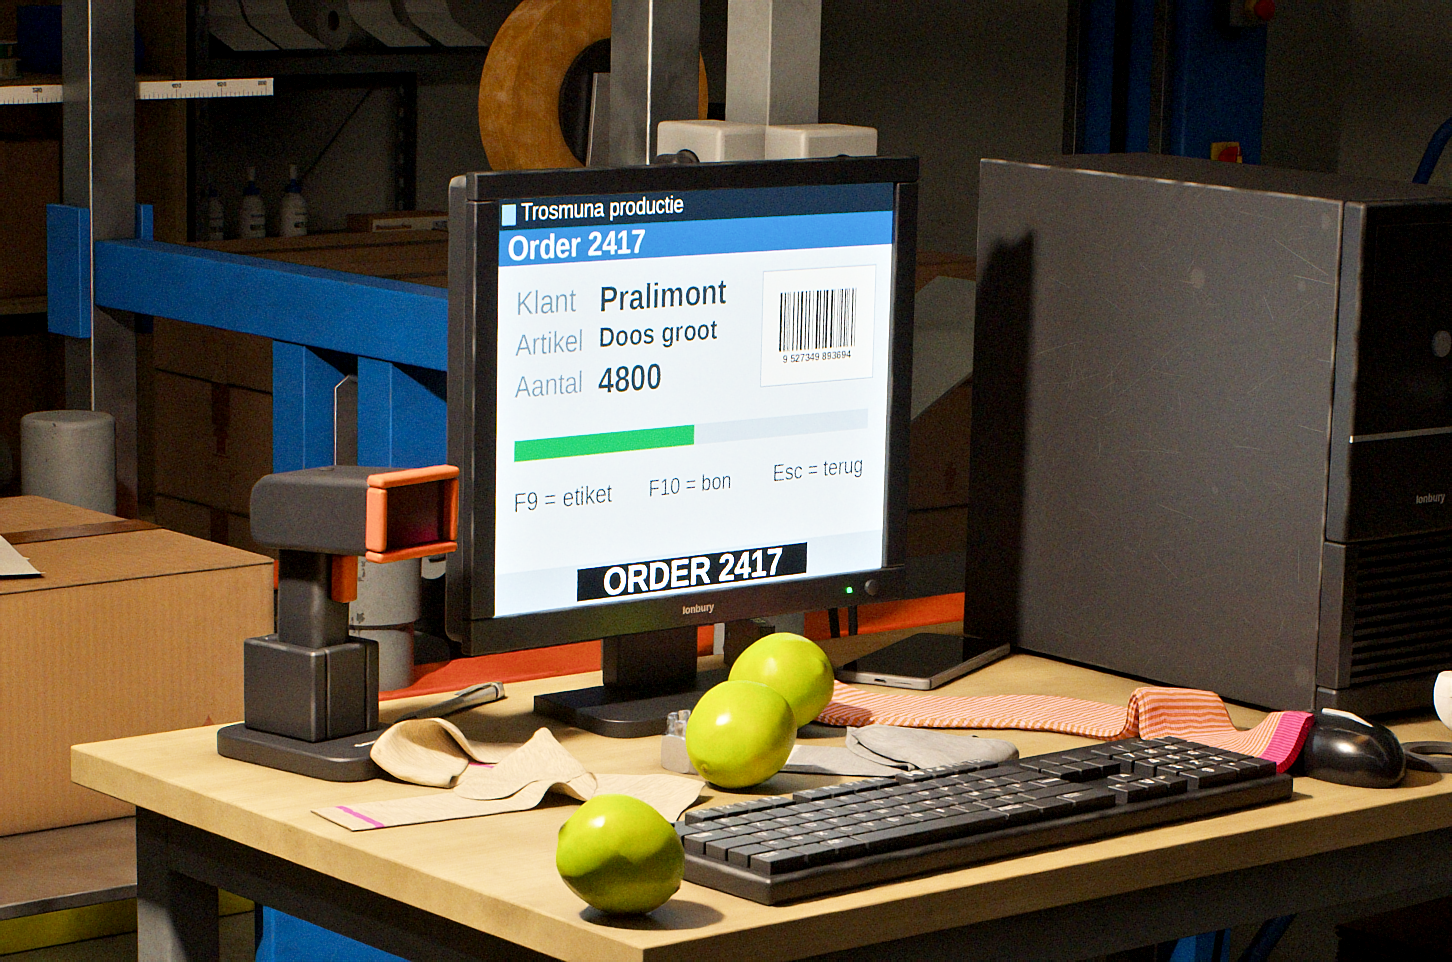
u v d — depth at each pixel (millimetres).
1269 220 2739
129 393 3764
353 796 2509
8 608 3074
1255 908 2558
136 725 3174
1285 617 2787
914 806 2422
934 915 2331
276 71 7869
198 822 2518
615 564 2701
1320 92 8103
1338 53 8050
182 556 3220
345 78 8587
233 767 2576
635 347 2671
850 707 2766
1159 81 6882
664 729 2702
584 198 2616
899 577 2866
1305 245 2718
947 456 6378
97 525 3345
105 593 3128
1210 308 2793
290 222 8120
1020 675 2927
